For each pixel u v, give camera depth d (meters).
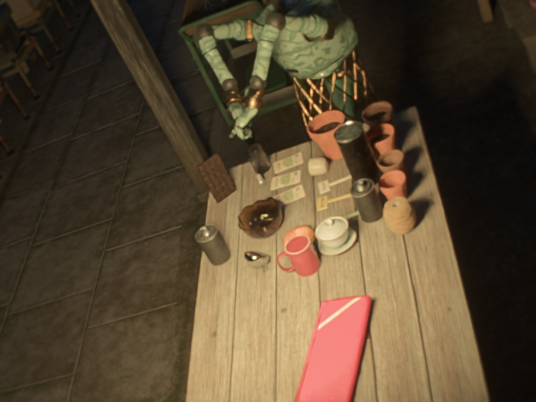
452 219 3.451
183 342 3.563
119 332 3.808
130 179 4.917
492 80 4.132
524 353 2.748
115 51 6.787
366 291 2.212
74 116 6.061
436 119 4.071
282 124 4.664
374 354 2.021
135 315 3.865
